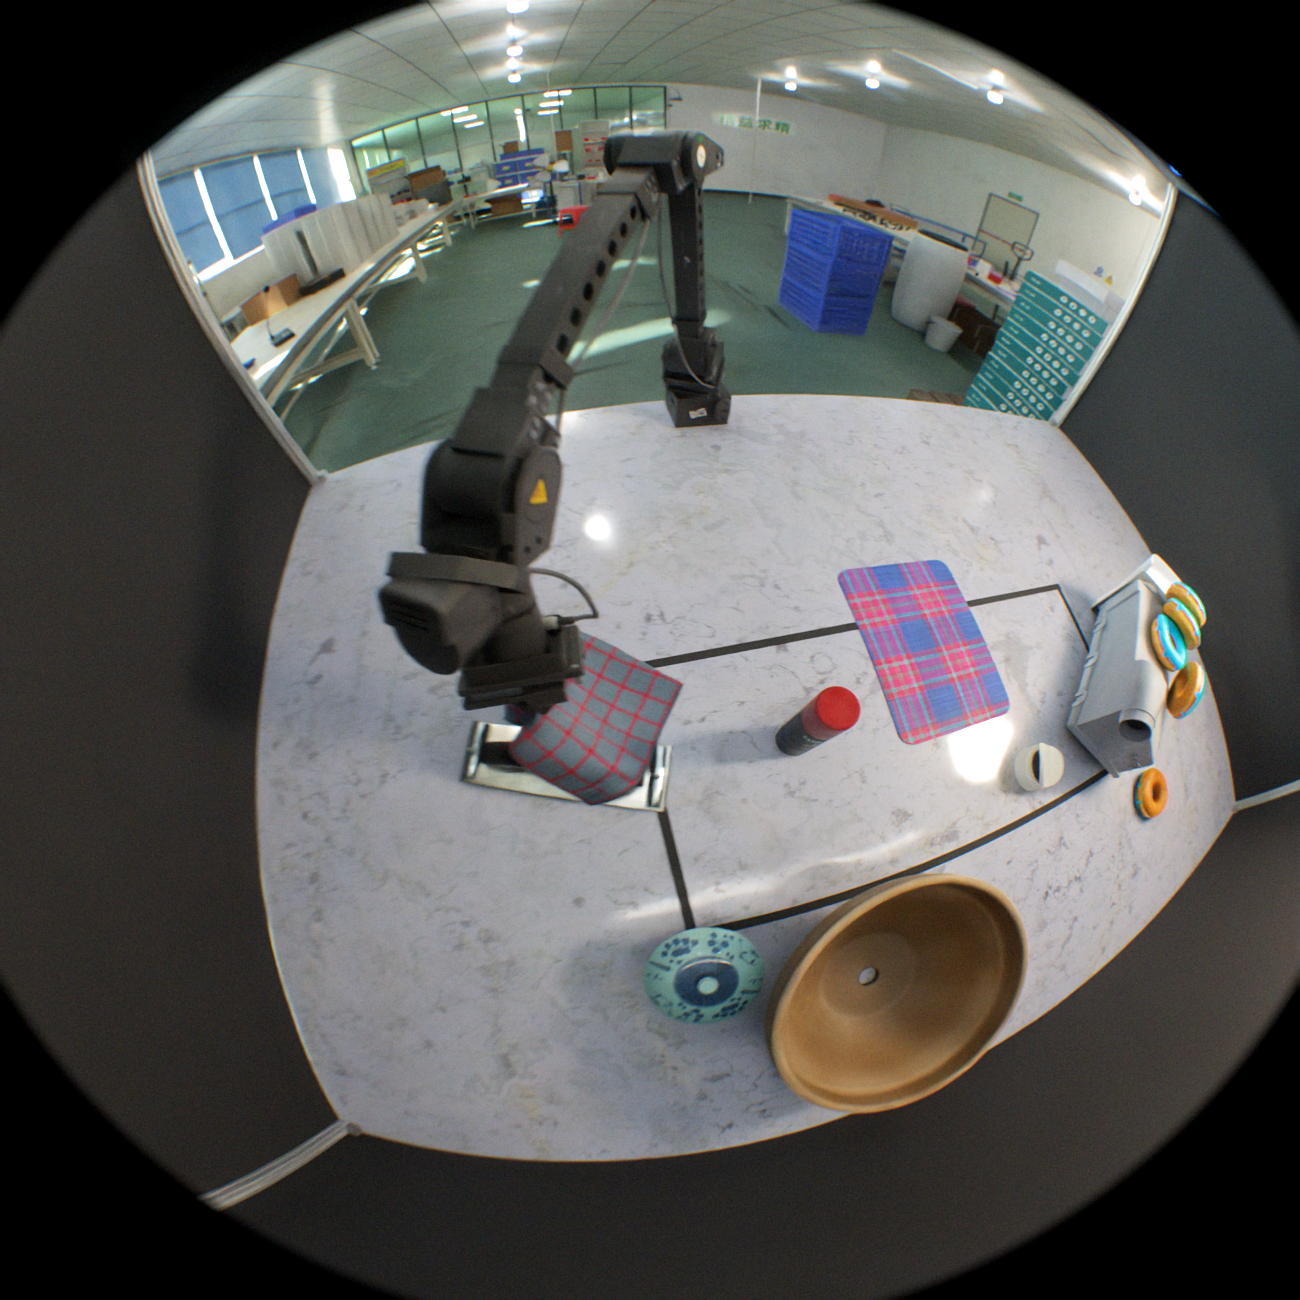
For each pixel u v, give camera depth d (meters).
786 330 2.360
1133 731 0.367
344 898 0.424
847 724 0.367
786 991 0.290
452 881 0.443
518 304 2.633
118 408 0.207
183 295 0.230
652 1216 0.155
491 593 0.283
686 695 0.533
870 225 2.584
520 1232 0.112
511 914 0.429
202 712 0.401
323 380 2.365
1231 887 0.200
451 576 0.249
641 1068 0.347
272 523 0.594
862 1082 0.263
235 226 1.852
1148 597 0.436
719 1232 0.117
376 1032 0.346
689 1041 0.363
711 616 0.576
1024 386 1.381
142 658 0.305
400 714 0.525
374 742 0.510
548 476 0.267
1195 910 0.247
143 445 0.274
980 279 1.905
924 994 0.347
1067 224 2.314
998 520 0.659
